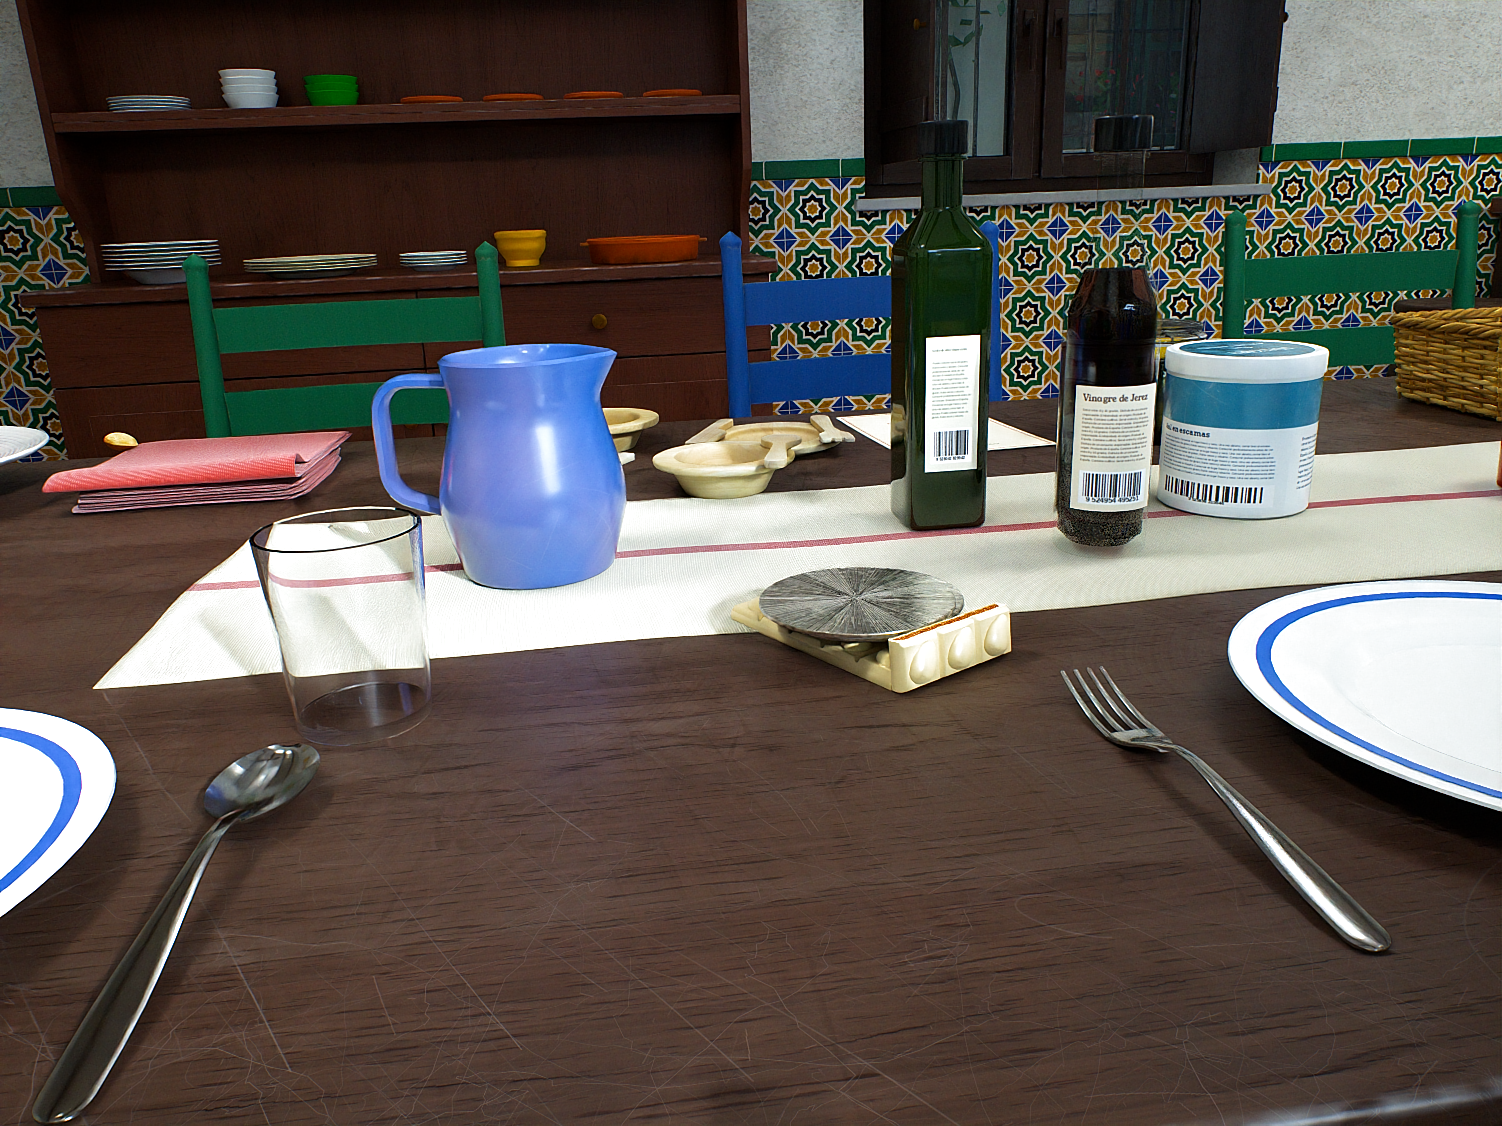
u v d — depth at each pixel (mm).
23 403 2737
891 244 2920
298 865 397
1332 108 2988
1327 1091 280
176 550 794
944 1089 286
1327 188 3041
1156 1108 277
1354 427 1043
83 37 2507
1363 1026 302
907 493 760
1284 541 714
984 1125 274
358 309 1433
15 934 364
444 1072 298
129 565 762
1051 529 760
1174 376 776
